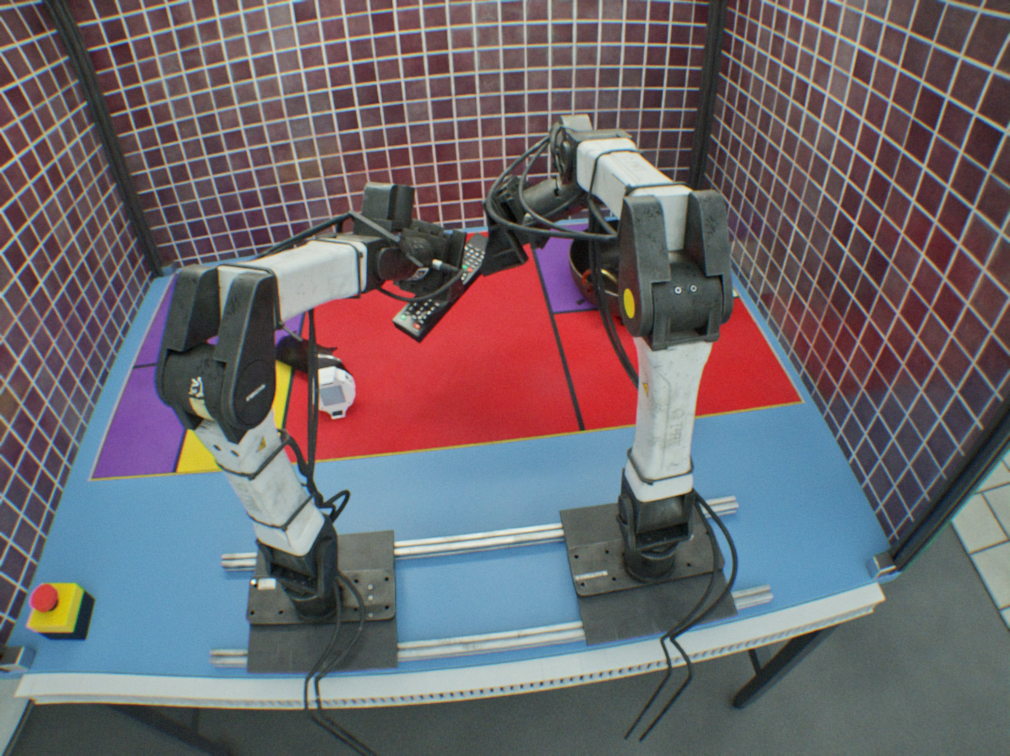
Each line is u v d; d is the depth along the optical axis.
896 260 0.718
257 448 0.505
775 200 1.028
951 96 0.548
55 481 0.840
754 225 1.126
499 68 1.125
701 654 0.710
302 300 0.542
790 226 0.991
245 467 0.504
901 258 0.706
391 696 0.664
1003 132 0.489
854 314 0.838
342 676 0.679
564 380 1.029
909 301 0.702
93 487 0.867
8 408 0.739
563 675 0.683
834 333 0.900
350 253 0.603
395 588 0.734
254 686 0.661
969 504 1.635
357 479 0.891
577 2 1.042
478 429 0.956
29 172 0.803
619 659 0.695
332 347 1.041
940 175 0.598
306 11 0.975
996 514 1.596
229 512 0.845
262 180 1.213
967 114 0.531
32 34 0.802
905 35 0.594
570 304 1.174
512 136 1.237
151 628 0.701
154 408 0.995
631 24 1.085
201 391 0.439
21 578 0.713
